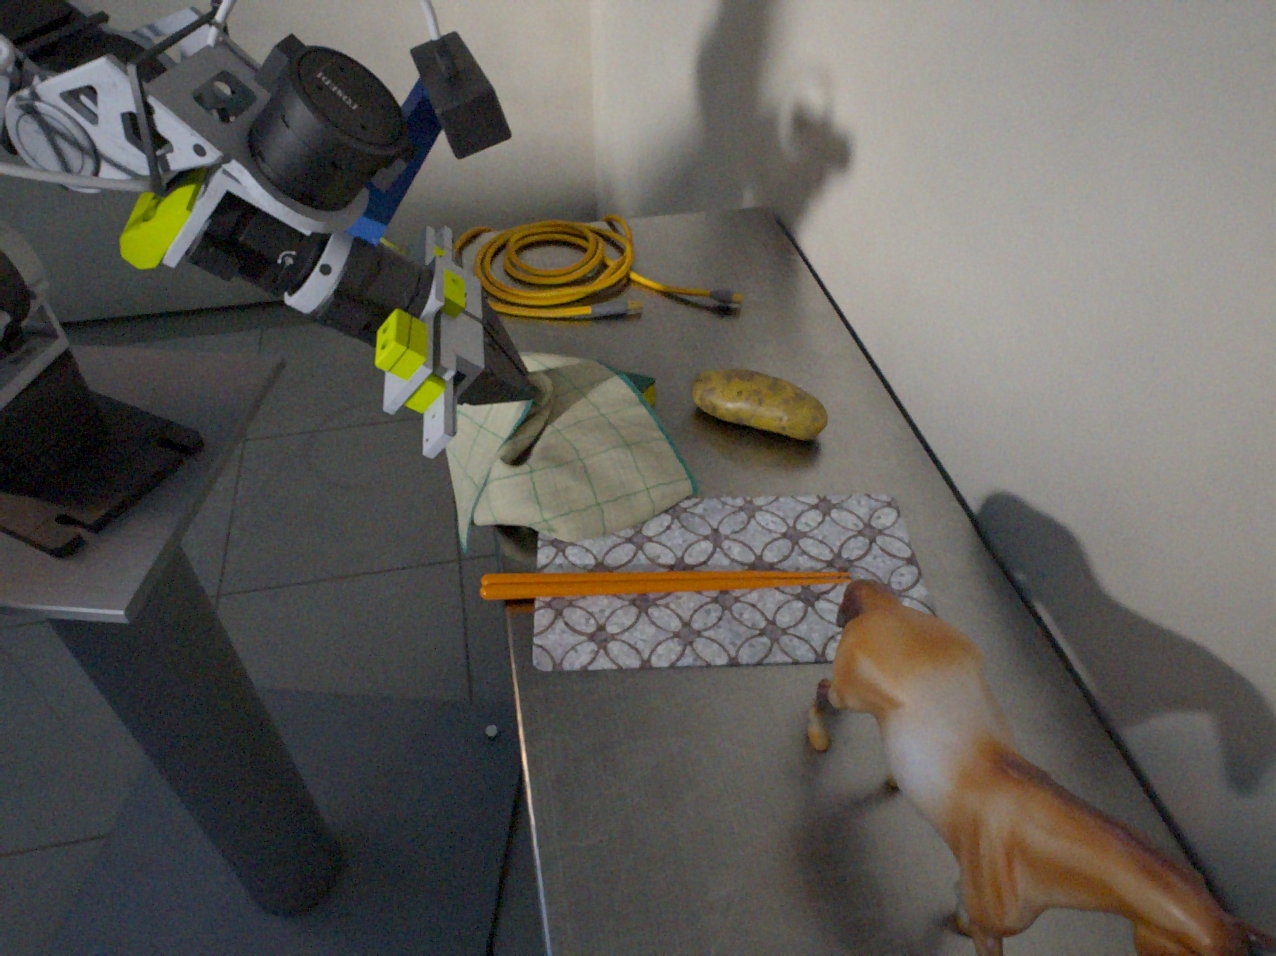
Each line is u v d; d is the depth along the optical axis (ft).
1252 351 1.202
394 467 5.688
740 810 1.469
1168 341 1.347
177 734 2.719
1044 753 1.545
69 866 3.874
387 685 4.535
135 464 2.092
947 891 1.377
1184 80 1.251
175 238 1.536
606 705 1.609
